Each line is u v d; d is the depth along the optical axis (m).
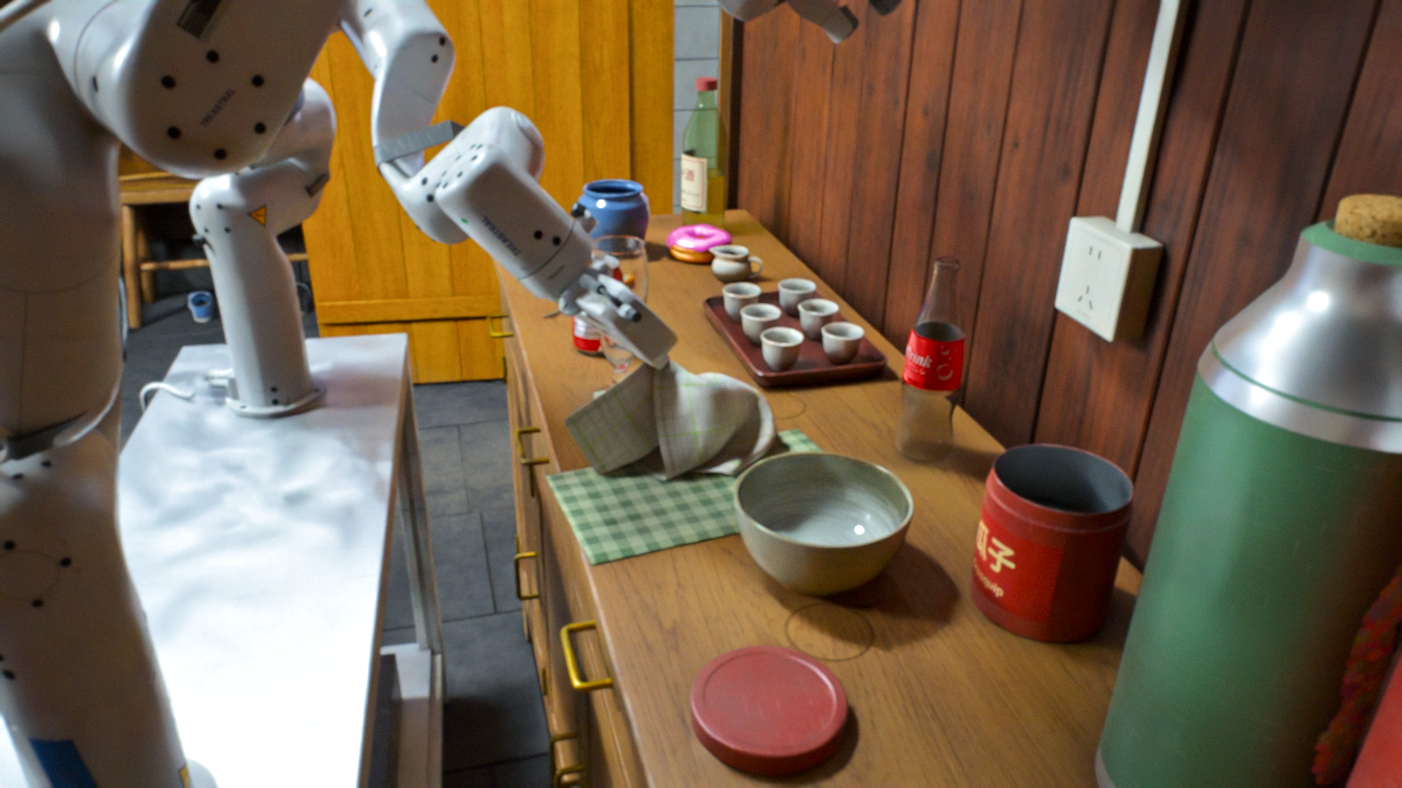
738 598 0.841
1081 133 0.953
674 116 3.178
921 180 1.263
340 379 1.449
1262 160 0.753
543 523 1.445
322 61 2.662
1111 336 0.886
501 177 0.862
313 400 1.371
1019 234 1.069
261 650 0.938
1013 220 1.077
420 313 2.996
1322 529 0.500
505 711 1.903
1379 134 0.658
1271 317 0.512
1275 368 0.499
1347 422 0.478
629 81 2.856
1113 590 0.861
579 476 1.005
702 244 1.562
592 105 2.839
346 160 2.782
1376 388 0.475
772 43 1.720
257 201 1.239
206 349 1.531
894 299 1.370
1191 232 0.832
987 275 1.138
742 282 1.514
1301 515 0.502
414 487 1.679
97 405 0.607
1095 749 0.700
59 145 0.554
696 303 1.433
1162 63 0.824
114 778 0.688
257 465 1.232
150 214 3.631
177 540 1.090
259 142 0.543
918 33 1.232
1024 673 0.767
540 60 2.762
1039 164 1.022
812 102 1.578
